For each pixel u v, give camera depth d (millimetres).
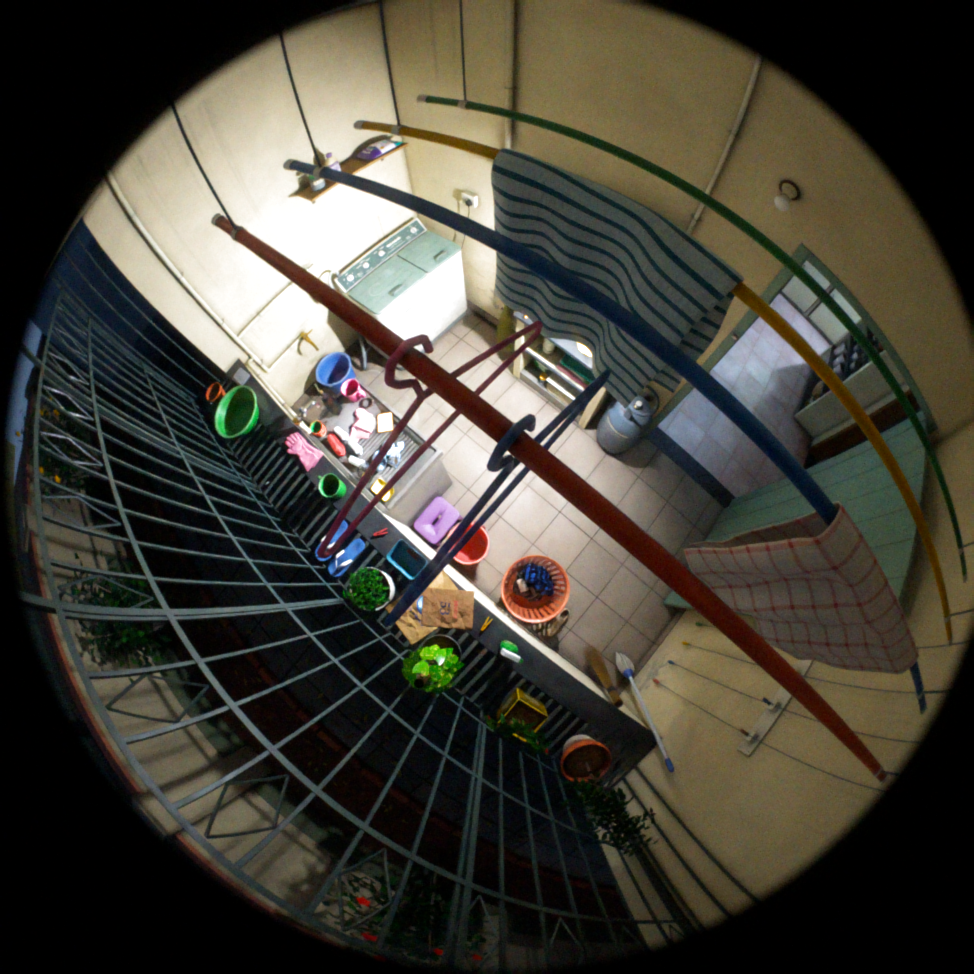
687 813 940
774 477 2882
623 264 427
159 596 564
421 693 2479
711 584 572
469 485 2860
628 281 435
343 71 930
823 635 390
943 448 701
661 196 1204
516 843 2139
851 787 349
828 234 742
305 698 2432
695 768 1164
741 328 1476
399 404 3010
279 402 2087
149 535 2686
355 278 2334
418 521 2595
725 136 731
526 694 1621
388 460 2135
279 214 1558
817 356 304
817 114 288
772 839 459
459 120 1391
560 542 2764
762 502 2198
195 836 152
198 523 2745
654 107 805
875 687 595
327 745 2324
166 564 2627
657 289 394
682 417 2999
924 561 654
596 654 2495
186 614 617
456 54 902
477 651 2541
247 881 138
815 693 225
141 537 2677
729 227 1097
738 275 317
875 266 640
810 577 342
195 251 1256
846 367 2251
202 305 1534
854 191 470
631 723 1602
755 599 477
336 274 2239
